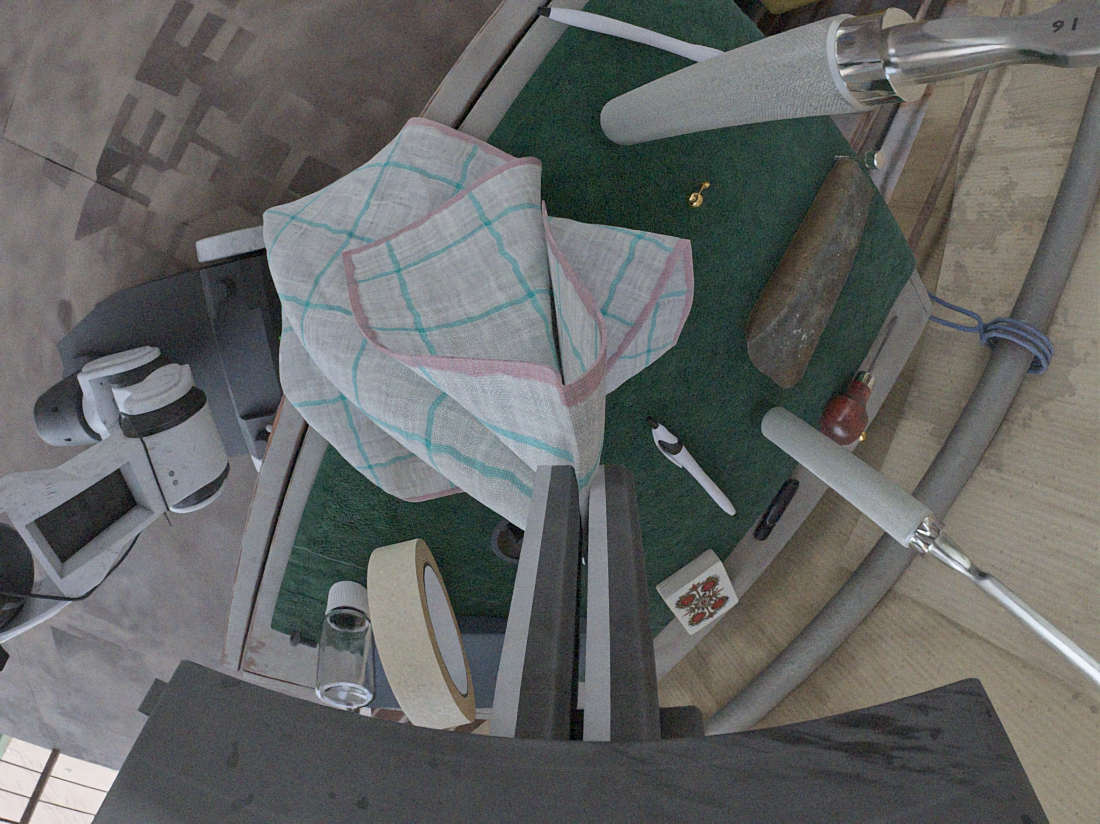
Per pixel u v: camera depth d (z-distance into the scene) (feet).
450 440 0.407
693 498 1.039
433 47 2.682
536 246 0.524
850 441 0.975
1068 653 0.294
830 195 0.725
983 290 1.181
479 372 0.306
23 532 0.877
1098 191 0.791
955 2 1.564
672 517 1.044
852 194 0.707
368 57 2.573
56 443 1.947
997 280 1.133
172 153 2.354
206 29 2.024
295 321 0.544
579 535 0.261
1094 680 0.255
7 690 3.456
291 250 0.567
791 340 0.823
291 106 2.555
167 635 4.059
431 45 2.670
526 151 0.620
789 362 0.853
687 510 1.051
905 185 1.621
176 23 1.906
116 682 4.095
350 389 0.494
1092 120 0.710
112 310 2.238
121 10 1.670
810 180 0.775
